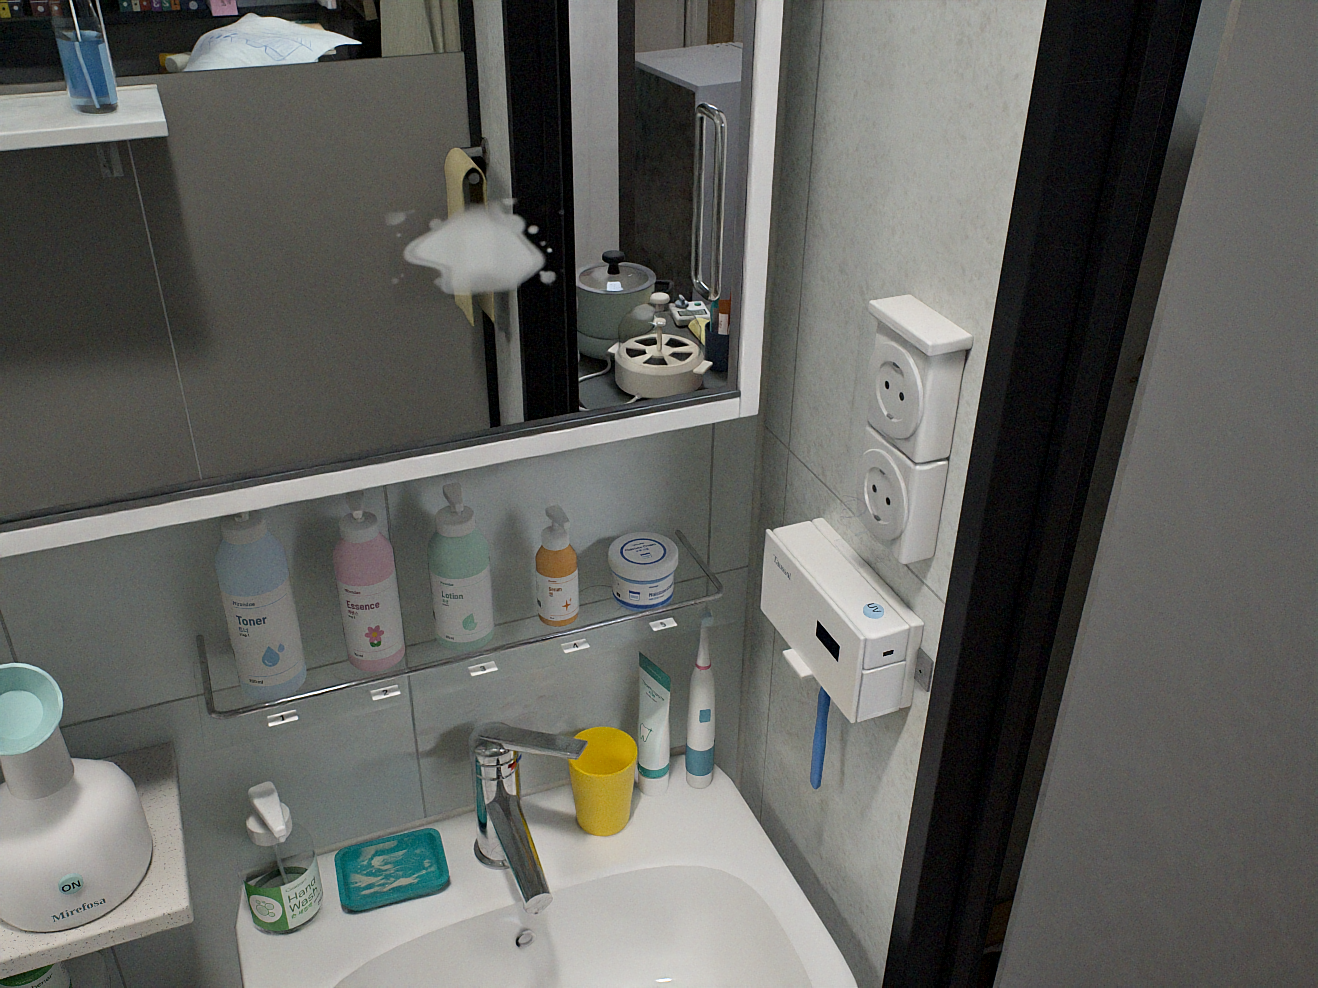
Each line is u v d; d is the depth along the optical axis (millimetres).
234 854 1145
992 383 788
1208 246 749
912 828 1006
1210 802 1065
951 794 968
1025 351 764
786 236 1018
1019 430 796
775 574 1033
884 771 1039
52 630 964
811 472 1058
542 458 1059
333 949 1088
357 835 1192
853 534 1009
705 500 1152
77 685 996
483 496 1055
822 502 1050
